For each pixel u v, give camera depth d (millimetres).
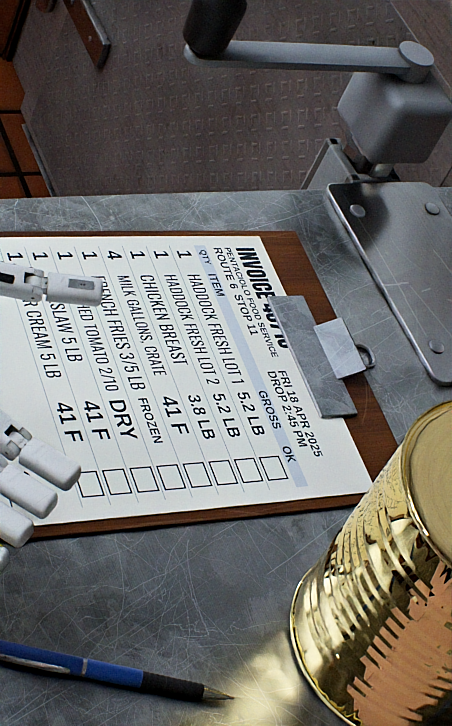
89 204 959
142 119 1998
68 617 746
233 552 813
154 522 803
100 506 795
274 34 1684
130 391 859
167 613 770
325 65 983
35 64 2320
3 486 676
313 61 978
